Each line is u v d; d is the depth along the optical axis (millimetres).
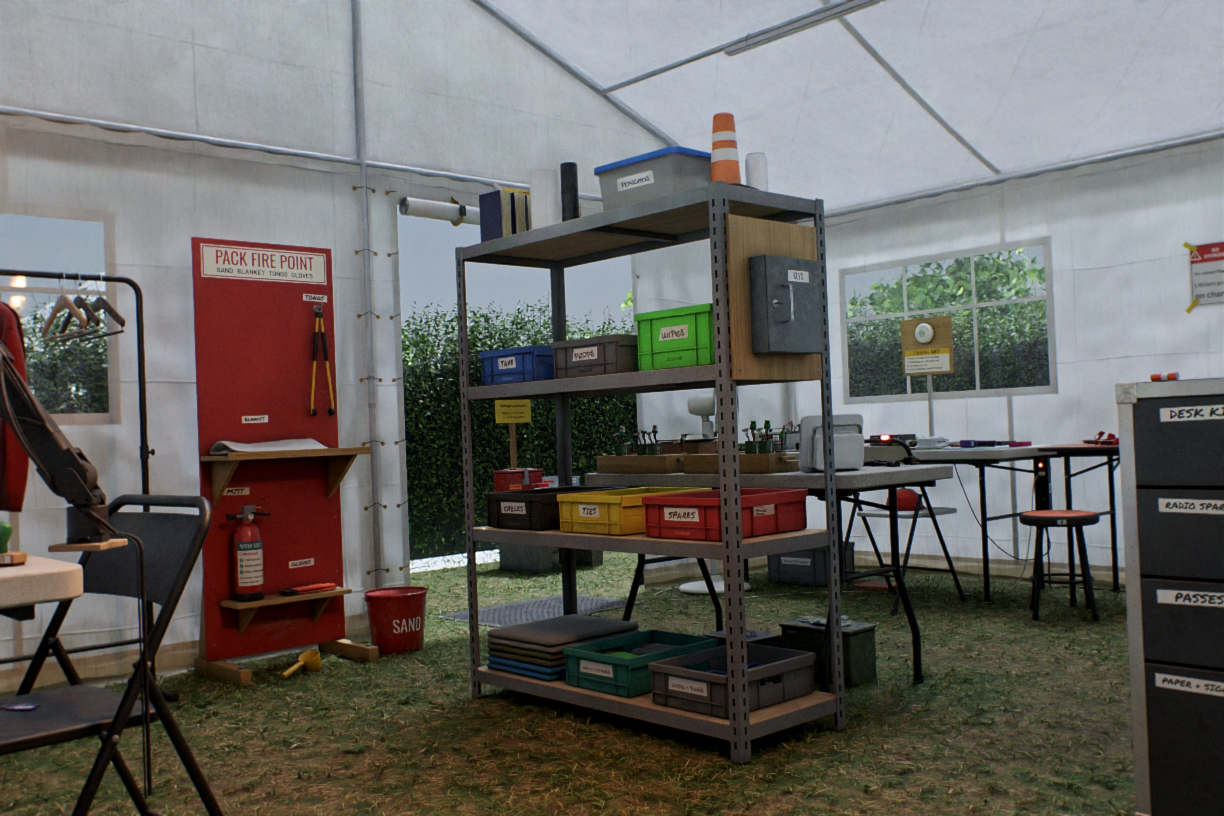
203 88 4692
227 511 4460
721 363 3000
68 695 2069
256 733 3507
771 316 3009
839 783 2799
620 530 3356
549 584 6696
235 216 4727
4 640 4078
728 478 2990
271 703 3857
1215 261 5268
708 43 5609
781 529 3253
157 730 3593
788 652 3384
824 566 6141
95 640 4289
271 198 4838
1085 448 5116
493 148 5703
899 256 6533
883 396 6631
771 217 3446
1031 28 4917
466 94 5601
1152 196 5482
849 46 5336
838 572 3290
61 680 4201
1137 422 2105
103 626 4310
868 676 3871
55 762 3268
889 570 3726
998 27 4960
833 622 3265
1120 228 5598
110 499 4346
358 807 2760
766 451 3631
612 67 6015
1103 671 3892
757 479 3604
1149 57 4923
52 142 4253
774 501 3223
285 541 4621
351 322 5078
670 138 6570
